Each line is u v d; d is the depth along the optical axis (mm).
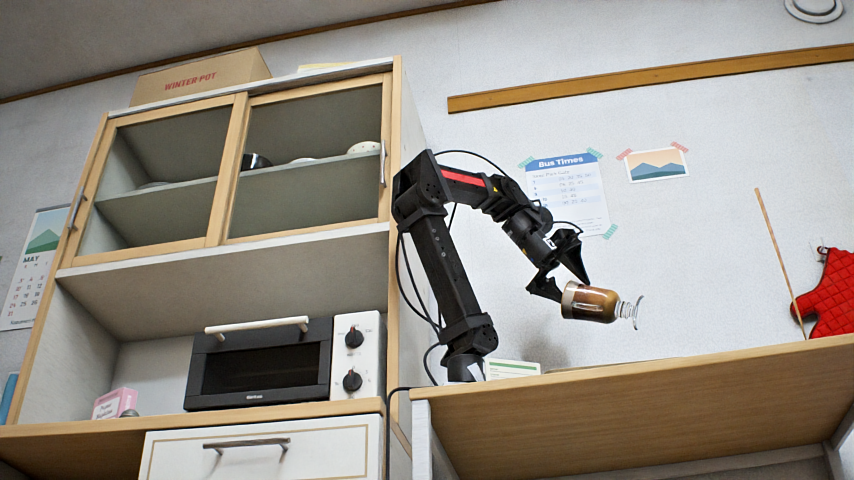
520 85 2077
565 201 1825
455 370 1192
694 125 1888
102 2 2297
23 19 2326
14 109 2553
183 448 1160
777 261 1617
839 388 1152
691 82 1976
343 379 1278
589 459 1350
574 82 2044
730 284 1609
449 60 2208
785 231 1656
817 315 1503
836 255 1558
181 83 1934
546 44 2170
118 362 1785
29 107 2537
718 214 1719
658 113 1934
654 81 1991
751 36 2038
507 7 2305
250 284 1616
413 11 2368
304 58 2351
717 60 1994
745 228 1682
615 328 1605
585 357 1580
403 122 1689
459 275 1281
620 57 2082
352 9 2372
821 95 1866
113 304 1673
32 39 2396
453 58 2210
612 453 1330
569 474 1412
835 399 1186
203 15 2364
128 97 2432
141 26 2385
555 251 1470
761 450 1360
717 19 2103
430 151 1366
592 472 1409
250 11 2361
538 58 2141
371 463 1089
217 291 1636
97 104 2450
